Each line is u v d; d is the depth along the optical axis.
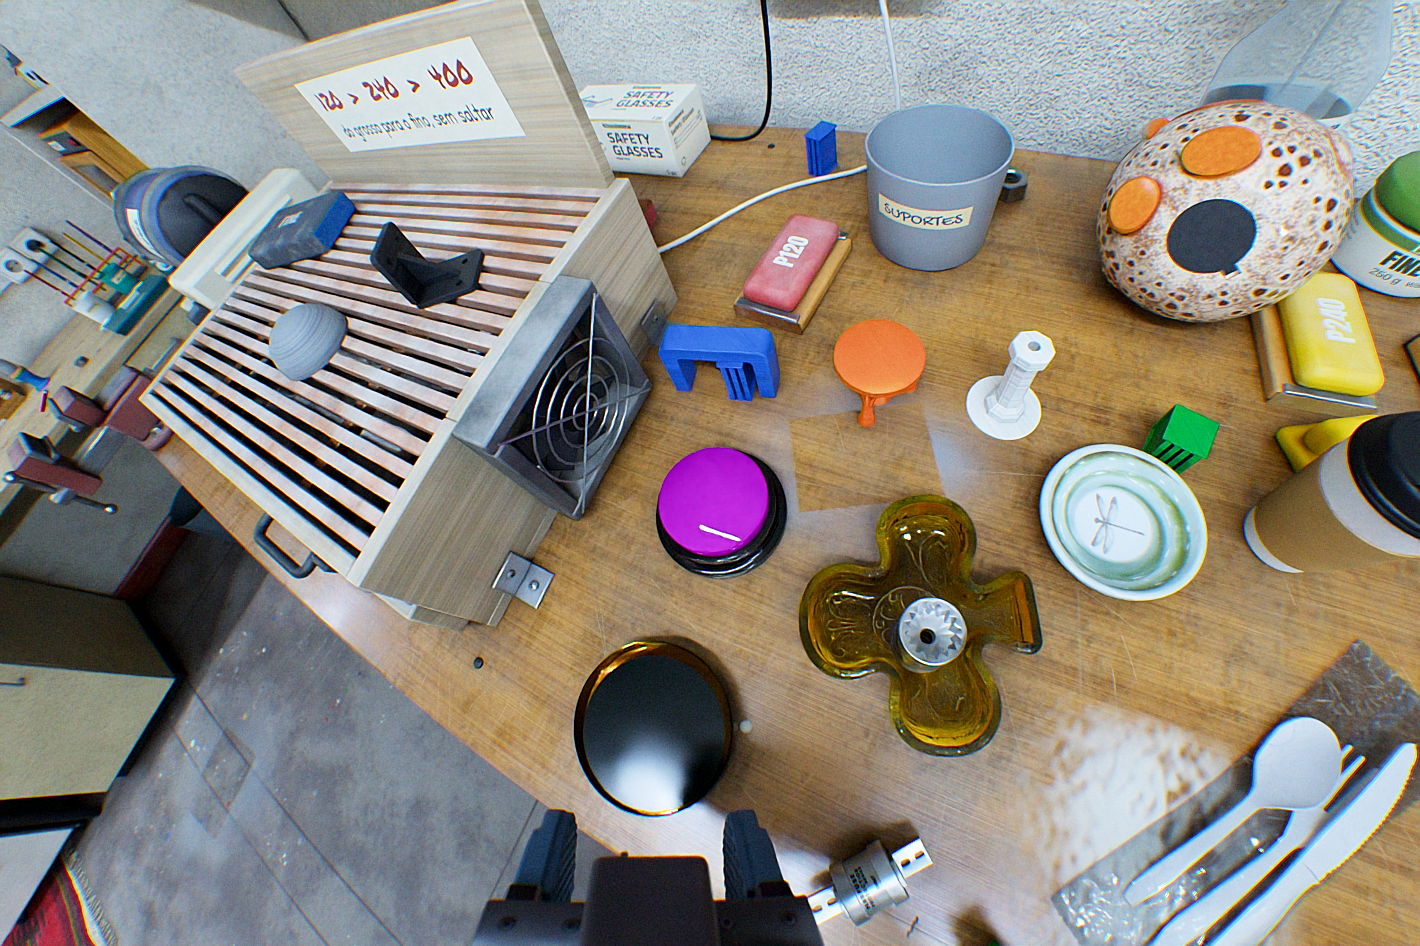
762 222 0.478
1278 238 0.230
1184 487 0.261
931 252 0.383
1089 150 0.440
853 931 0.225
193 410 0.365
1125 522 0.275
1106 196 0.305
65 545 1.473
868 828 0.246
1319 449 0.250
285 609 1.517
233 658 1.478
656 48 0.548
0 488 0.971
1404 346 0.277
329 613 0.392
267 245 0.414
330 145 0.434
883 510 0.326
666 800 0.260
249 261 0.491
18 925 1.192
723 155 0.547
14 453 0.486
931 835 0.237
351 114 0.378
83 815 1.274
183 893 1.143
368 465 0.426
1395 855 0.179
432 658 0.352
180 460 0.556
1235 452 0.281
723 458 0.329
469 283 0.326
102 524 1.561
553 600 0.351
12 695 1.048
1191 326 0.326
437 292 0.331
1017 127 0.456
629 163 0.558
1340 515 0.192
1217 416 0.294
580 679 0.321
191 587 1.679
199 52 0.618
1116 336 0.338
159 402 0.387
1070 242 0.385
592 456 0.352
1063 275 0.373
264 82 0.384
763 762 0.274
